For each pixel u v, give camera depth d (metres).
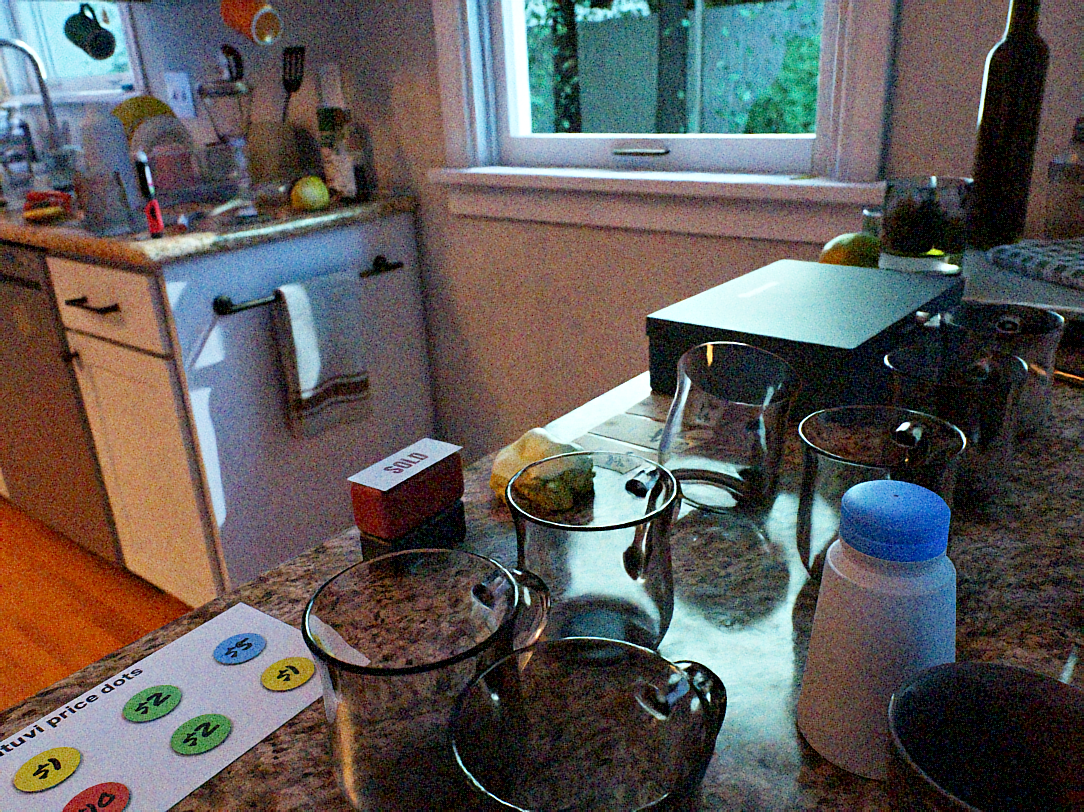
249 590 0.502
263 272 1.714
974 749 0.311
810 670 0.363
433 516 0.518
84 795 0.362
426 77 1.838
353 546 0.542
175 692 0.419
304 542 1.921
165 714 0.406
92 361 1.817
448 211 1.920
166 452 1.751
